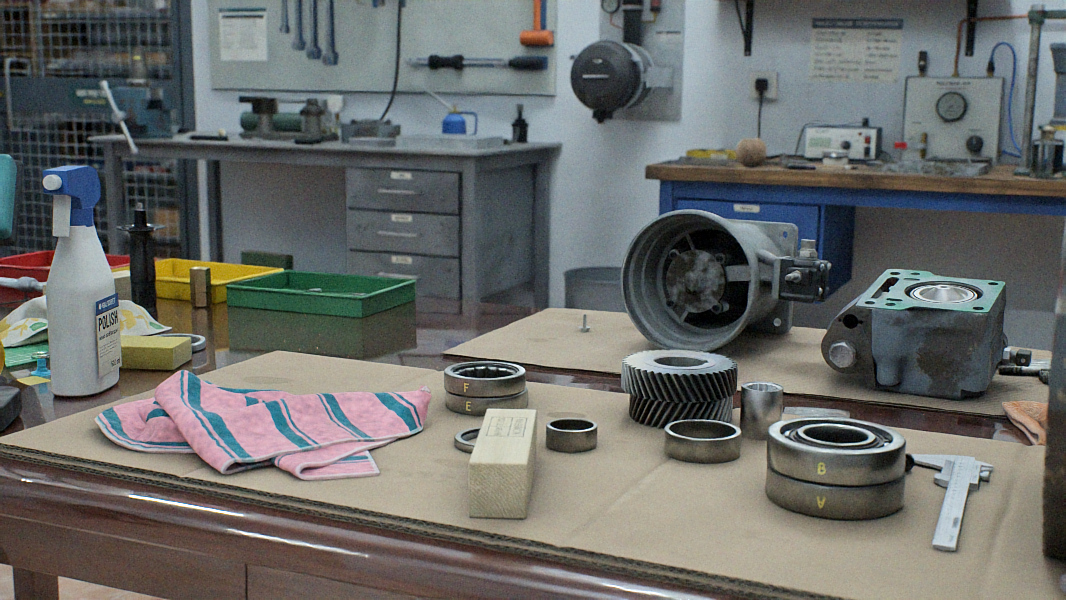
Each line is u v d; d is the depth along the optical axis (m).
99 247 1.390
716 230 1.706
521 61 4.176
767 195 3.410
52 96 5.126
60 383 1.362
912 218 3.824
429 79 4.388
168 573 1.128
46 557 1.187
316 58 4.560
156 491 1.065
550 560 0.922
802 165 3.352
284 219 4.756
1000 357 1.432
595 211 4.239
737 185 3.440
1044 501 0.842
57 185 1.309
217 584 1.107
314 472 1.073
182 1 4.785
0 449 1.160
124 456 1.121
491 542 0.945
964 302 1.370
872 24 3.779
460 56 4.274
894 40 3.761
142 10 7.366
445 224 3.793
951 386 1.373
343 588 1.052
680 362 1.287
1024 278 3.722
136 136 4.166
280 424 1.144
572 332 1.724
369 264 3.925
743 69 3.960
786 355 1.595
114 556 1.151
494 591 0.905
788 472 0.995
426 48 4.374
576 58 3.821
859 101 3.832
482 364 1.333
